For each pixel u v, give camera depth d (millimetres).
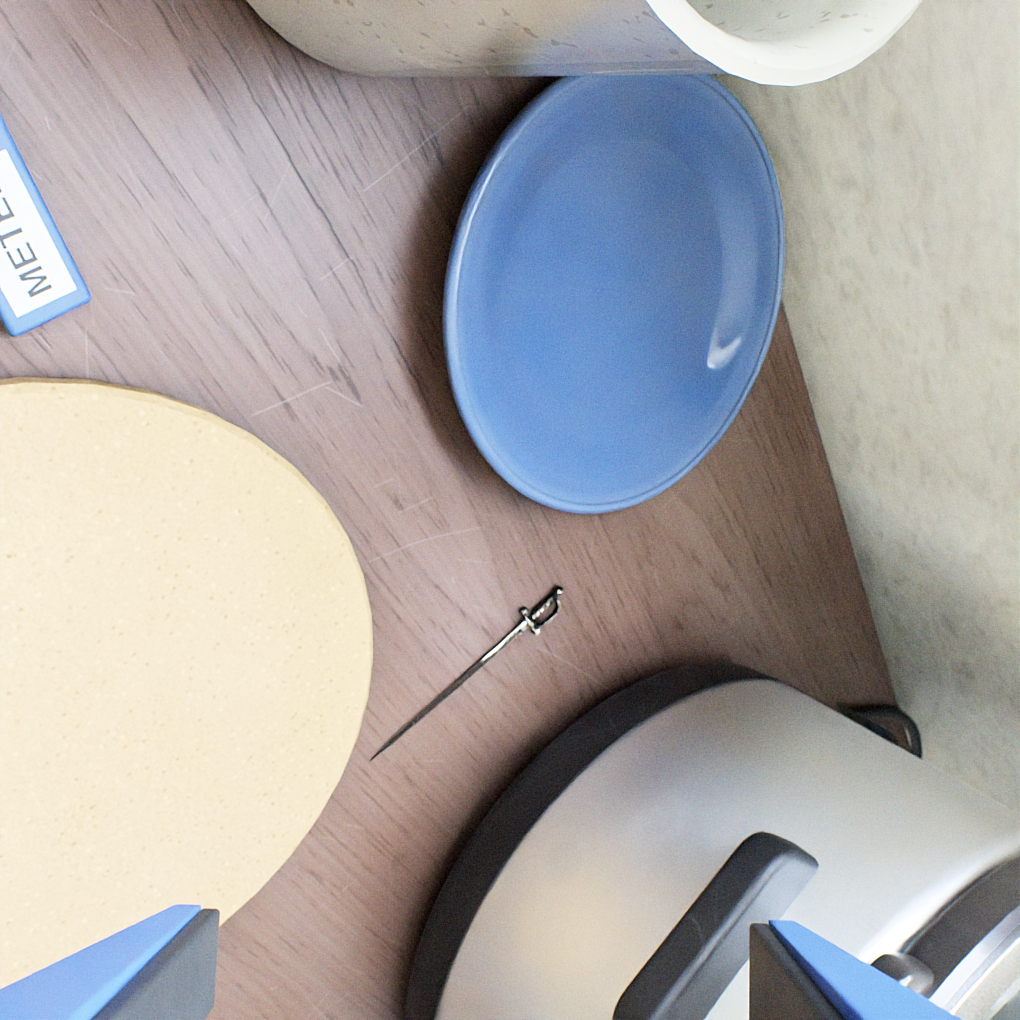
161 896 288
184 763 279
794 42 161
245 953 327
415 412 301
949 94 297
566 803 345
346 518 298
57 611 243
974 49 281
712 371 362
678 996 264
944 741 606
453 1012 338
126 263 237
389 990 377
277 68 244
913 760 365
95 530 242
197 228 244
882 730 413
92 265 232
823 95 332
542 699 378
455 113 277
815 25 168
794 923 96
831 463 484
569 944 313
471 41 185
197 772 282
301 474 284
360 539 303
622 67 173
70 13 213
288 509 273
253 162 247
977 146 302
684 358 356
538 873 333
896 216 345
